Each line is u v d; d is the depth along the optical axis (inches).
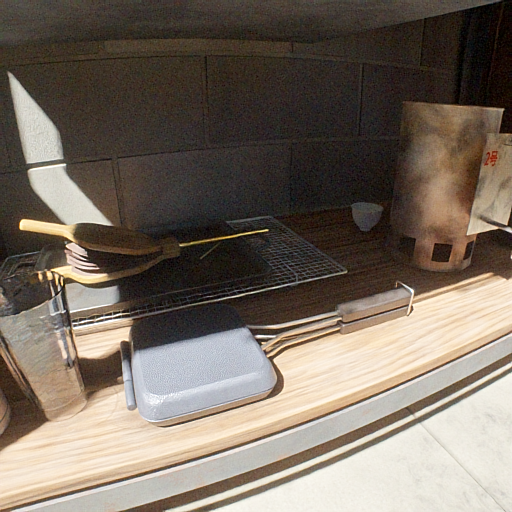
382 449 19.53
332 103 31.80
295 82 29.71
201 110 27.88
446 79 35.42
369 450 19.54
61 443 10.98
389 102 33.98
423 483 17.26
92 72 23.73
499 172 18.13
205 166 29.94
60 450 10.72
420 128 19.68
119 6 13.74
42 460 10.32
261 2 14.38
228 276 20.57
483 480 17.01
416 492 16.83
